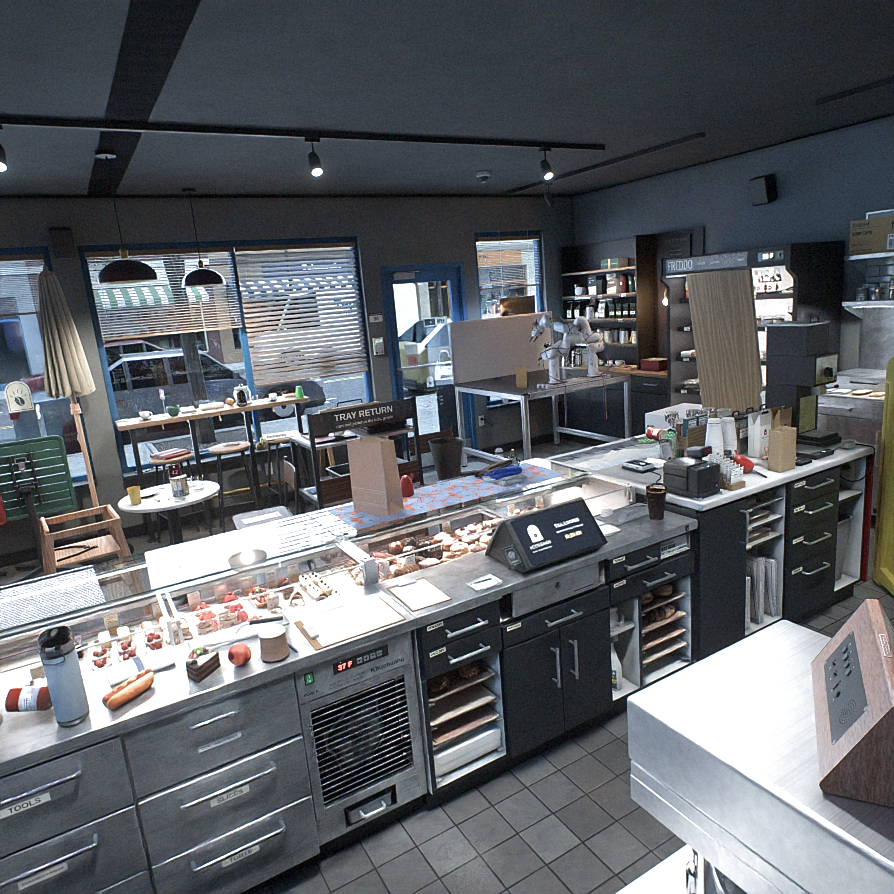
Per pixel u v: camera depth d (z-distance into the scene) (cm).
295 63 271.7
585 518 260.9
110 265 388.4
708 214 611.0
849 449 343.2
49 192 487.6
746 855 55.9
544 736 256.3
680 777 61.0
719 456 303.0
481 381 698.0
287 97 314.7
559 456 378.5
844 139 499.0
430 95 330.5
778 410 346.2
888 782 49.4
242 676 191.3
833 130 504.3
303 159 449.8
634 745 65.9
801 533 324.5
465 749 242.2
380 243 651.0
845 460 332.7
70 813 172.5
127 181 472.4
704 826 59.6
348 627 214.0
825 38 295.9
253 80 287.6
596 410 731.6
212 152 409.0
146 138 364.9
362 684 213.6
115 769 176.6
